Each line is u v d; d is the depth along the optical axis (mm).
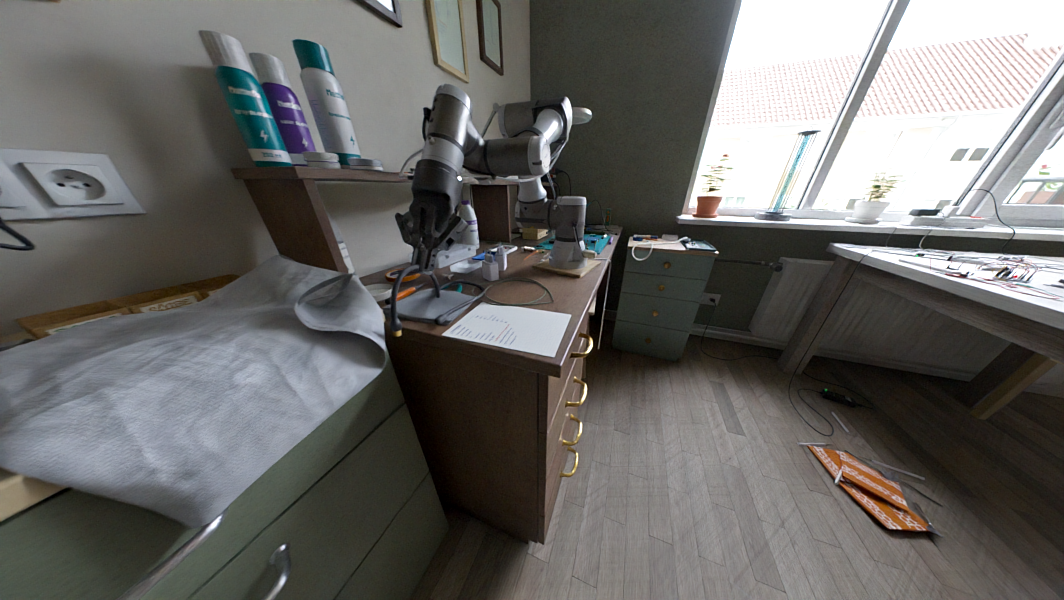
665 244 1342
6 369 236
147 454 201
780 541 760
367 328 339
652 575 692
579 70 1427
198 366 240
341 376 316
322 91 491
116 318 316
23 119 312
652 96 1364
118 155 372
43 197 325
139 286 405
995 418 1175
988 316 698
